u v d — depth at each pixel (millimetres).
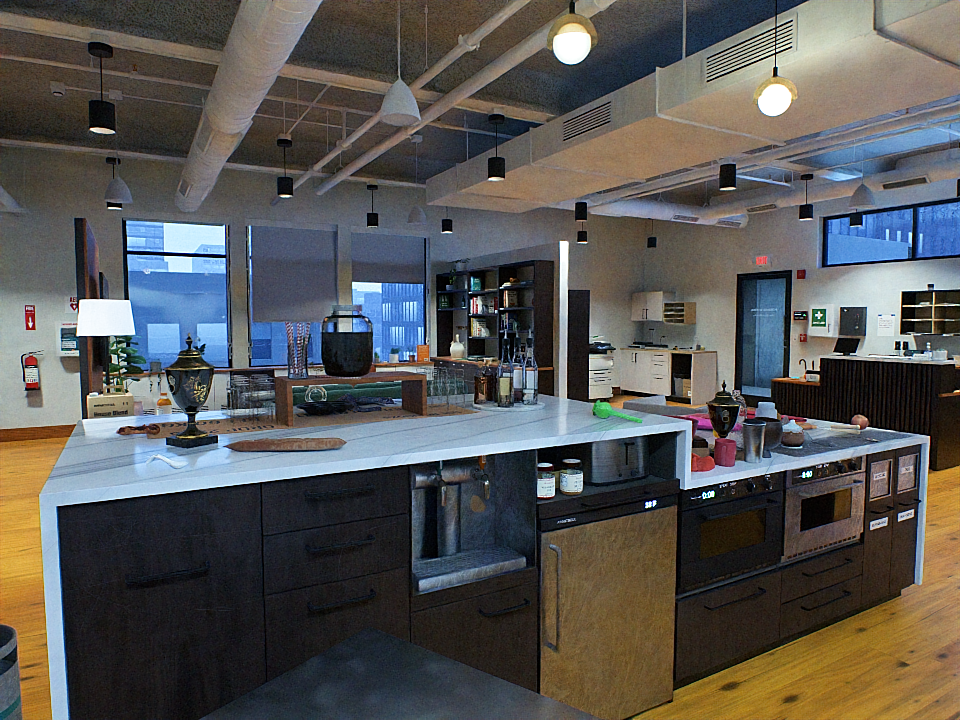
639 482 2252
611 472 2201
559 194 7085
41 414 7508
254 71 3321
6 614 3007
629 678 2185
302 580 1597
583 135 4983
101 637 1380
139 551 1410
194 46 3960
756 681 2455
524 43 3767
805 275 9240
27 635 2807
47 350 7504
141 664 1423
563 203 8022
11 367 7336
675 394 10998
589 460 2196
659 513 2211
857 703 2302
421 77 4173
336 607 1646
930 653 2642
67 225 7535
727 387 10541
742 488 2428
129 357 7127
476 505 2130
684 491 2269
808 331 9235
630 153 5330
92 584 1367
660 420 2249
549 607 1993
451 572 1835
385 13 4235
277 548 1562
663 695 2275
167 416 2354
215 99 3952
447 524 1976
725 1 4081
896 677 2467
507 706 1151
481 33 3482
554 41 2556
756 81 3698
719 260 10601
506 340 2491
